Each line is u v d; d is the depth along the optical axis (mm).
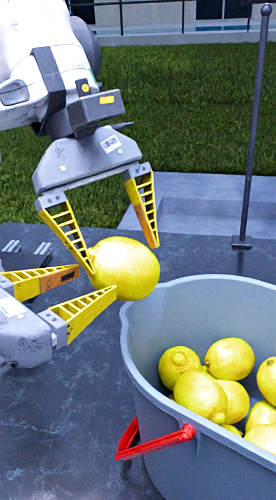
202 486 552
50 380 868
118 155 467
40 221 2629
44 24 423
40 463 711
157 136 4036
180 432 480
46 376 877
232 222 2809
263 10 970
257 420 676
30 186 3190
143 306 683
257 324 722
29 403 820
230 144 3777
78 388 846
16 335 340
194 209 2918
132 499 653
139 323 677
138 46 11689
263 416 676
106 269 459
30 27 421
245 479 483
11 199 2912
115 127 487
